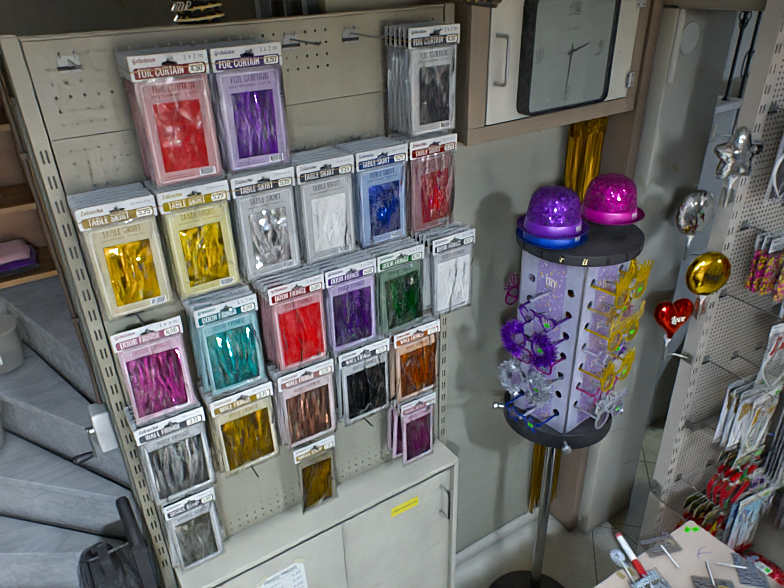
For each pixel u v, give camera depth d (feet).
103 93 4.013
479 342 7.390
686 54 6.321
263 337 5.337
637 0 5.928
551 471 7.067
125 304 4.206
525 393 6.507
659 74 6.342
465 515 8.689
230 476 5.815
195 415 4.870
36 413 6.618
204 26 4.170
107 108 4.058
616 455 8.975
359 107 5.027
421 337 5.880
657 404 11.360
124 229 4.022
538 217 5.374
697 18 6.194
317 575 6.458
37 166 4.066
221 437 5.102
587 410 6.402
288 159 4.439
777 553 8.386
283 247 4.658
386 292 5.423
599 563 9.010
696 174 7.258
